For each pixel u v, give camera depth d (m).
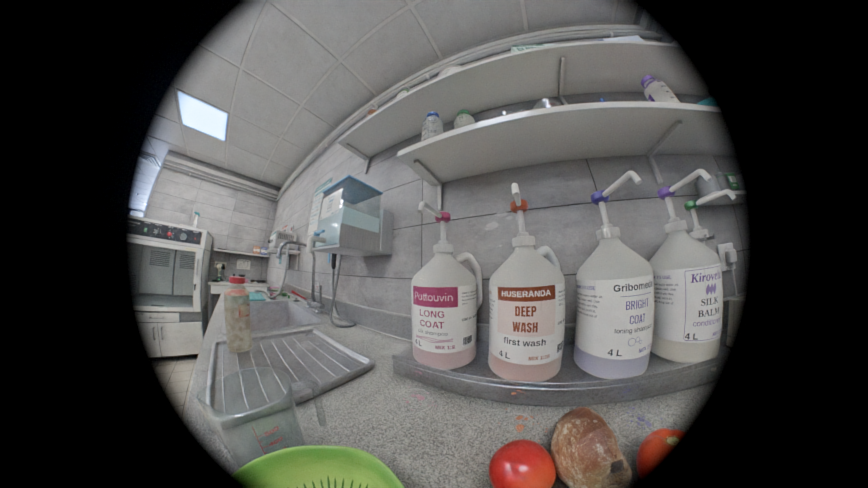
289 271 1.274
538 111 0.270
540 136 0.332
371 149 0.783
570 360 0.252
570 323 0.349
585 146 0.327
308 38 0.452
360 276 0.731
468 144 0.391
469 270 0.507
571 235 0.385
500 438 0.140
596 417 0.073
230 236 1.425
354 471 0.069
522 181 0.469
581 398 0.158
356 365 0.330
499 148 0.398
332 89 0.879
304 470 0.052
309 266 1.030
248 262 1.656
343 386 0.248
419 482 0.082
